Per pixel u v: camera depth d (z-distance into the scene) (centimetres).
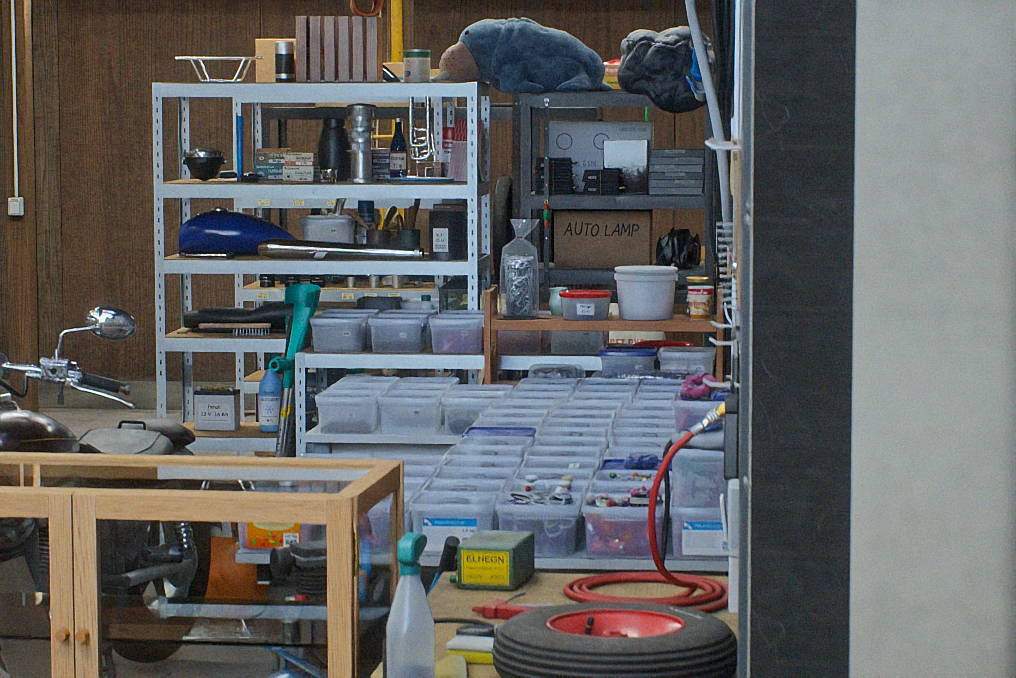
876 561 224.3
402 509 503.2
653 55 970.5
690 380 624.6
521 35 987.6
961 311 221.6
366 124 976.4
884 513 223.9
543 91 993.5
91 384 724.2
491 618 463.6
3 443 719.9
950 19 219.4
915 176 220.9
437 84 958.6
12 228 1367.2
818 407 223.5
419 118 1174.6
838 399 223.3
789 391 223.6
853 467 223.8
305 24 964.2
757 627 225.8
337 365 924.6
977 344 221.7
